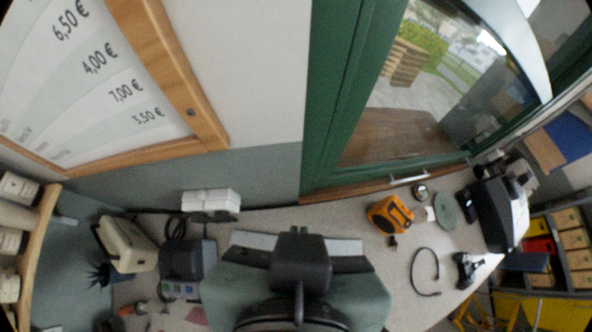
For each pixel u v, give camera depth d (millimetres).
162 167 176
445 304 250
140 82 62
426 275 318
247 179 262
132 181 196
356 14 66
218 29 59
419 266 338
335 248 374
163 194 281
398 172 453
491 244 304
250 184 287
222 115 121
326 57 97
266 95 112
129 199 290
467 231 377
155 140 115
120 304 196
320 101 139
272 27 65
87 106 51
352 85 135
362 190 471
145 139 109
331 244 380
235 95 105
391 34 84
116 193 237
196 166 192
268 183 294
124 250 210
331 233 413
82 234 184
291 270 54
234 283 56
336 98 137
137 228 342
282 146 183
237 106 116
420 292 292
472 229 378
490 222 330
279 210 448
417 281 313
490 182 352
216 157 181
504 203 280
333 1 59
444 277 302
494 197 329
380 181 483
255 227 416
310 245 72
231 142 159
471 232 372
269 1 51
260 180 274
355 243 380
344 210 451
